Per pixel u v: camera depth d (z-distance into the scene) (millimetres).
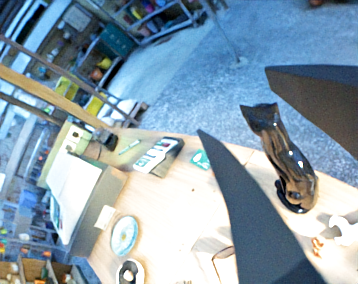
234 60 1477
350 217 305
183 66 1962
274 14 1140
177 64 2041
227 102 1516
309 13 902
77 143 1058
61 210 733
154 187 646
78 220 757
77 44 2747
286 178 288
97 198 721
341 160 960
